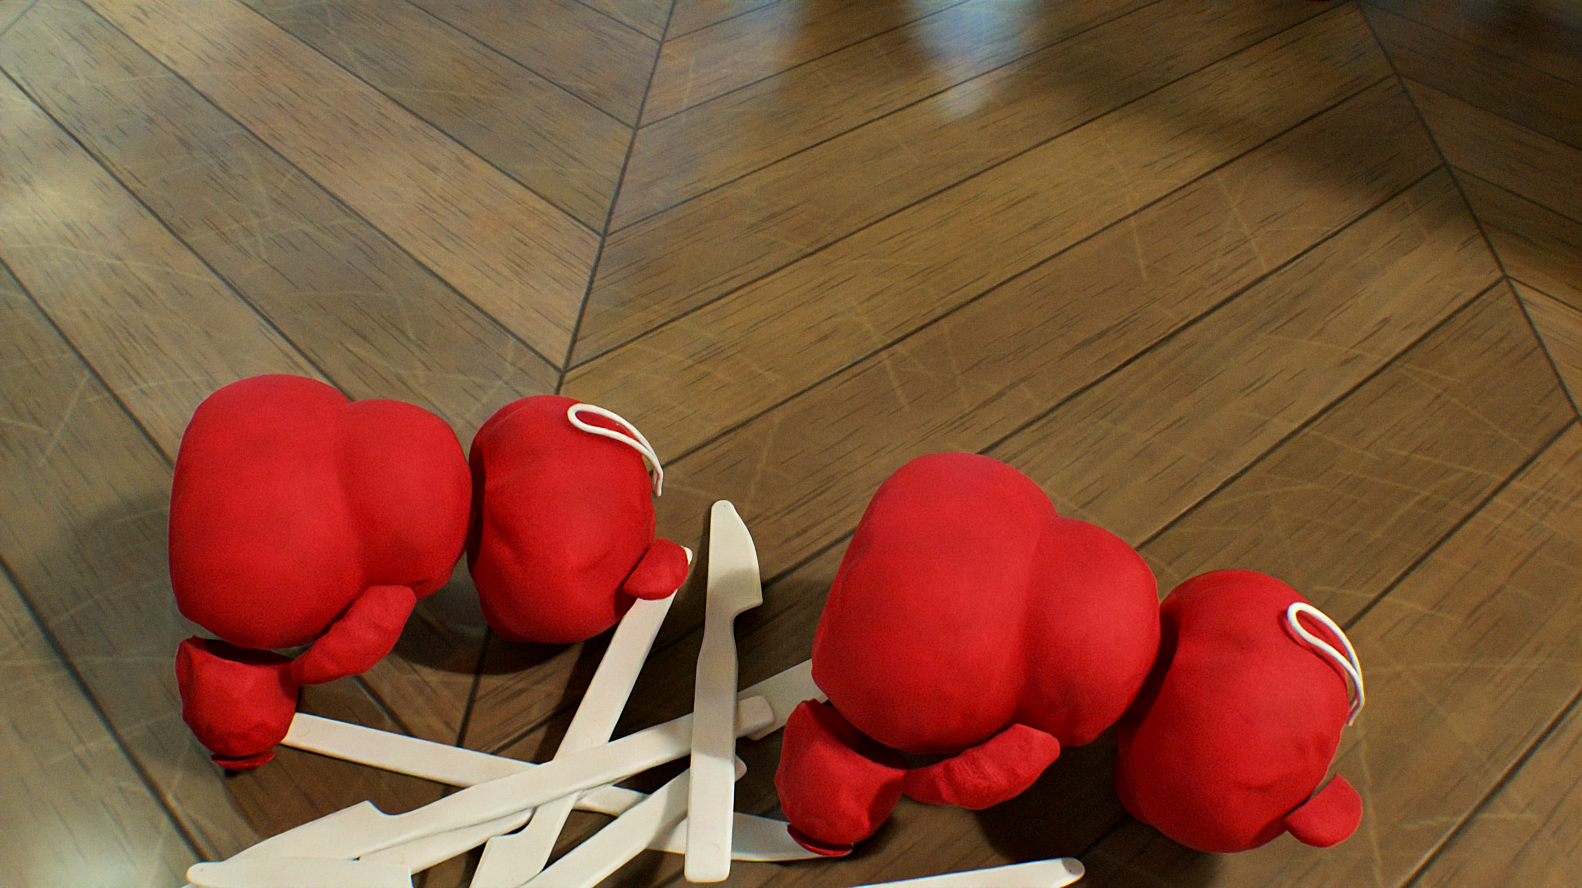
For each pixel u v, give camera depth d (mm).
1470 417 624
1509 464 601
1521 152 798
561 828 462
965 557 419
